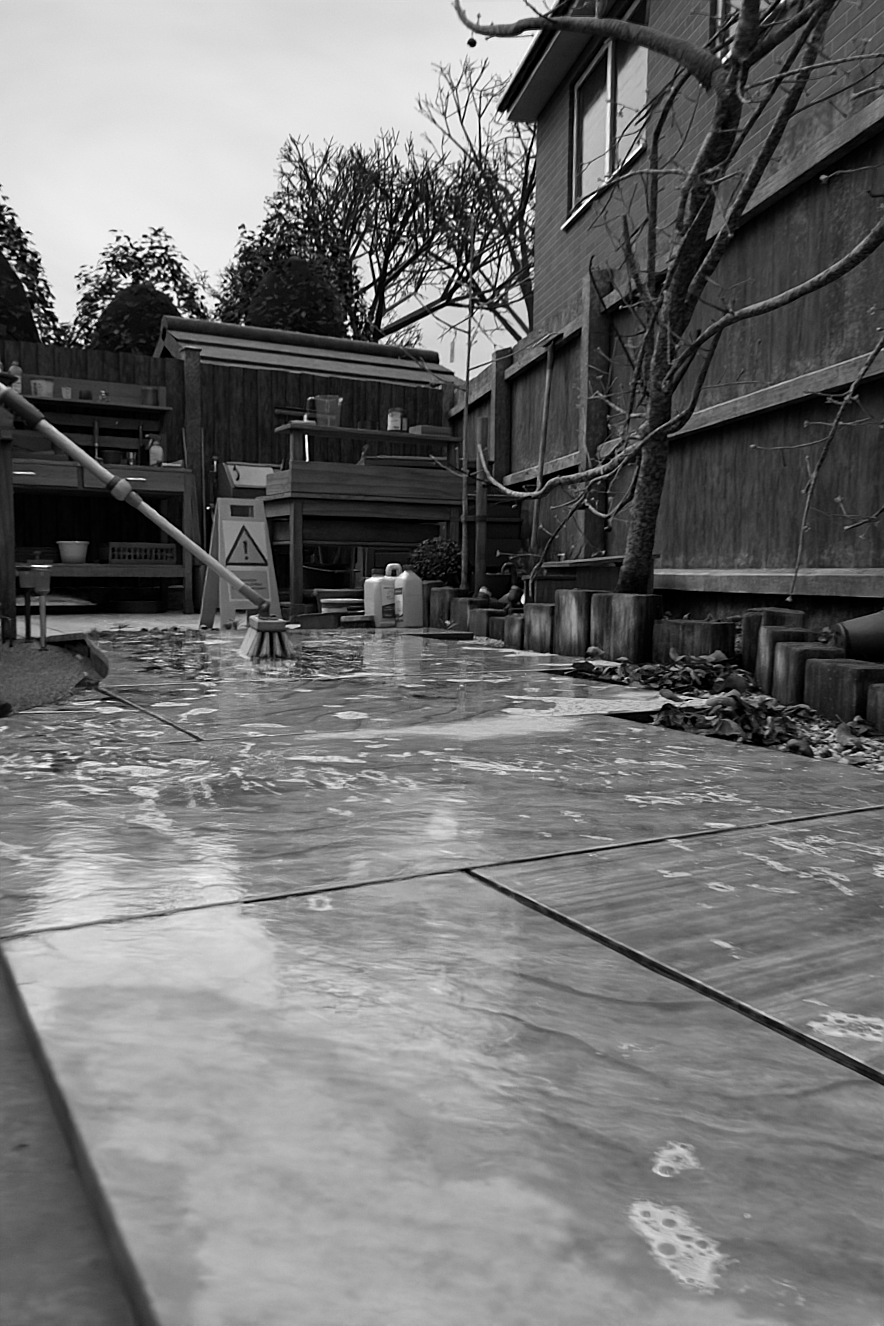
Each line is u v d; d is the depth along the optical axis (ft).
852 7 16.337
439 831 2.721
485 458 14.240
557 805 3.050
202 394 22.778
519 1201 1.127
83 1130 1.253
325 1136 1.249
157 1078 1.383
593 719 4.857
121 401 21.740
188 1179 1.156
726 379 11.683
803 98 17.746
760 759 3.877
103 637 9.717
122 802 2.987
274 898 2.163
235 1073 1.400
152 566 20.634
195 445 22.720
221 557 15.184
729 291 11.600
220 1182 1.152
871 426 9.065
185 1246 1.042
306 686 6.017
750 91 19.547
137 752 3.788
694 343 8.345
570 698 5.681
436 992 1.681
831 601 9.714
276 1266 1.015
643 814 2.956
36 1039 1.525
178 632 10.640
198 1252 1.034
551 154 31.629
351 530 15.955
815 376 9.617
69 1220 1.179
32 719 4.569
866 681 5.235
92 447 21.717
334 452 24.462
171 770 3.466
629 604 8.325
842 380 9.194
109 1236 1.117
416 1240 1.058
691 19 22.014
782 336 10.526
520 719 4.848
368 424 15.845
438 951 1.863
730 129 7.503
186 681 6.139
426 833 2.698
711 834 2.741
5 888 2.179
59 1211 1.191
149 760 3.637
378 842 2.601
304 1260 1.024
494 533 18.057
